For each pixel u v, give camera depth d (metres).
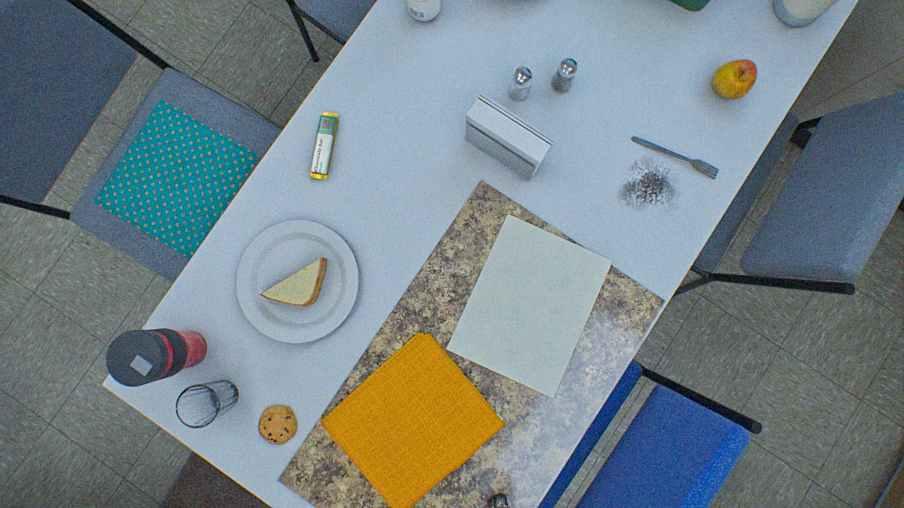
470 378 0.991
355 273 0.997
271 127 1.315
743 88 0.984
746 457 1.697
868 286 1.747
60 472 1.695
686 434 0.990
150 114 1.314
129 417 1.711
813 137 1.211
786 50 1.053
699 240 1.018
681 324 1.736
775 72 1.049
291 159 1.034
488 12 1.061
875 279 1.749
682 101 1.044
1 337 1.735
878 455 1.697
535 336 0.998
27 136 1.115
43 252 1.761
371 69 1.050
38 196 1.199
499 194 1.023
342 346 1.000
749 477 1.691
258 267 1.010
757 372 1.722
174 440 1.704
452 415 0.973
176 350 0.875
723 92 1.008
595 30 1.057
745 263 1.175
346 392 0.989
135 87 1.813
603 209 1.024
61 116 1.157
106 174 1.300
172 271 1.278
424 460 0.963
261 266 1.013
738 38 1.056
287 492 0.976
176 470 1.695
